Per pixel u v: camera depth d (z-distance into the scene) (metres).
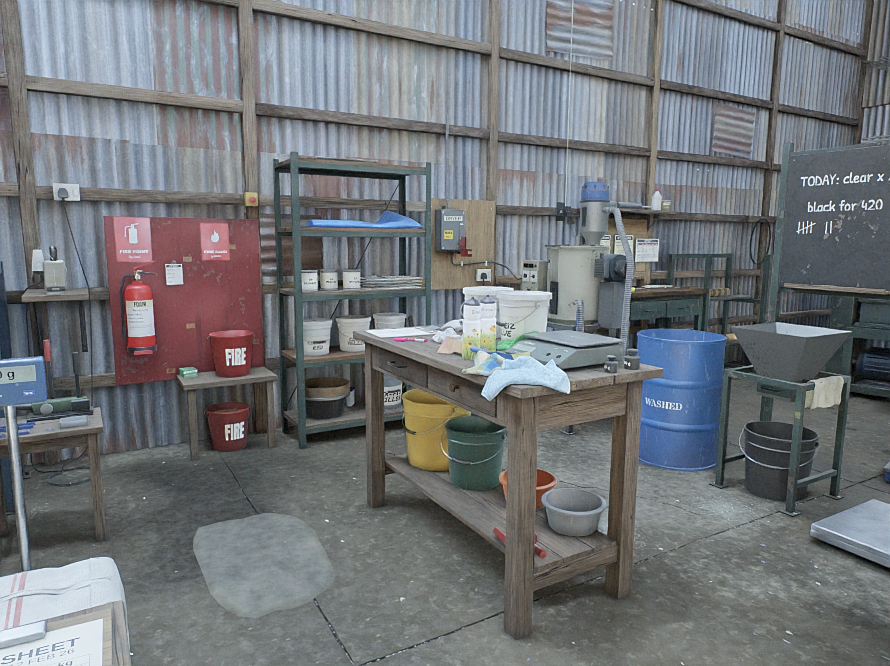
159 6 3.498
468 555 2.506
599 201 4.132
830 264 3.094
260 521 2.790
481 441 2.552
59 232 3.390
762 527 2.772
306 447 3.771
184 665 1.848
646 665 1.864
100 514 2.582
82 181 3.413
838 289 3.022
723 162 6.045
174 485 3.191
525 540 1.940
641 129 5.516
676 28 5.567
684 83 5.711
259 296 3.910
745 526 2.781
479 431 2.800
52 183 3.340
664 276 5.830
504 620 2.021
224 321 3.821
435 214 4.458
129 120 3.490
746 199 6.400
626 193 5.516
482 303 2.270
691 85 5.677
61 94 3.314
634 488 2.170
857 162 2.955
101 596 1.417
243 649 1.922
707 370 3.370
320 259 4.139
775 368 3.016
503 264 4.946
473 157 4.683
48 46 3.268
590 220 4.169
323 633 2.003
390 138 4.322
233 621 2.062
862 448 3.850
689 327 6.114
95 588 1.444
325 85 4.038
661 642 1.971
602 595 2.230
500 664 1.863
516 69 4.770
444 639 1.978
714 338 3.644
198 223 3.670
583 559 2.103
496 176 4.725
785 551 2.558
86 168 3.410
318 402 3.851
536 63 4.777
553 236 5.153
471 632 2.014
